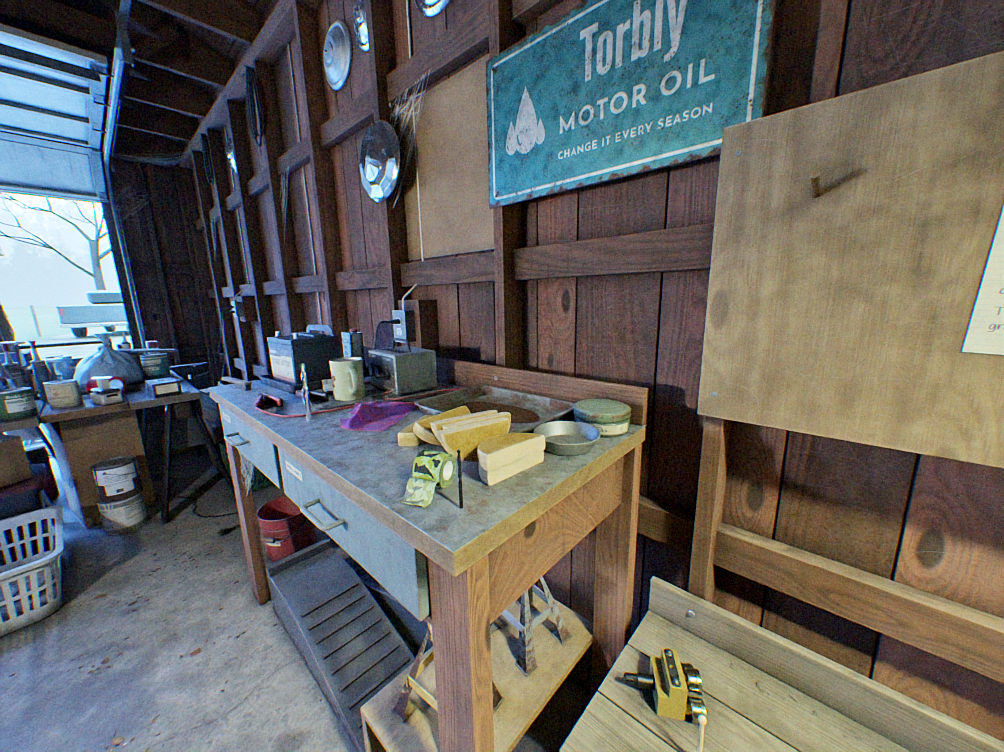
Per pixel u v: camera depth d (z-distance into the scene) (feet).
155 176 12.041
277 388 4.360
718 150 2.319
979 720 2.178
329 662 3.833
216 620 4.762
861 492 2.364
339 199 6.171
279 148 7.272
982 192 1.664
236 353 12.202
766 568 2.661
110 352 7.361
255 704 3.759
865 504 2.361
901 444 1.967
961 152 1.684
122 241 11.242
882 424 2.003
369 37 4.465
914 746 2.109
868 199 1.902
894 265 1.879
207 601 5.068
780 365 2.261
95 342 8.801
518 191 3.375
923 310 1.838
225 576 5.524
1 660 4.284
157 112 10.198
